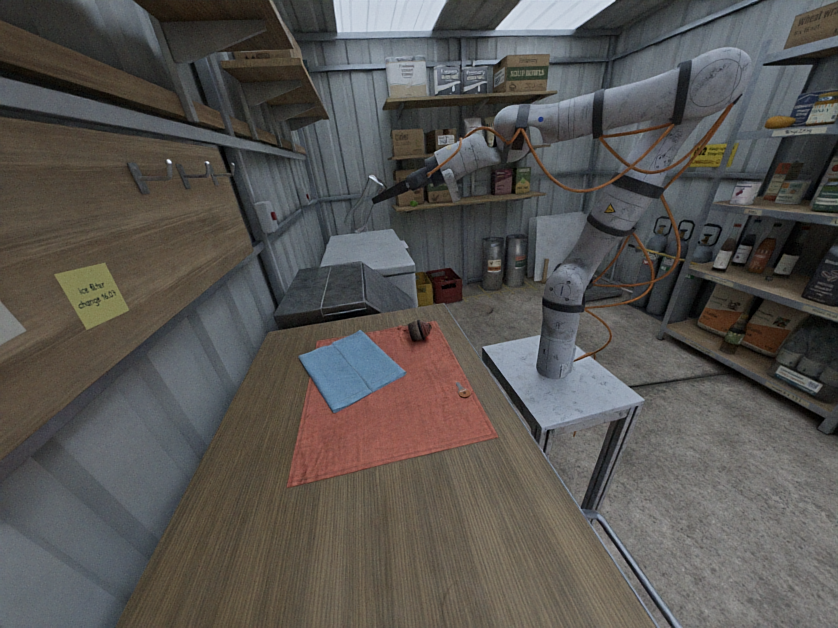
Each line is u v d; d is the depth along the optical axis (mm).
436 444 531
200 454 636
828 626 853
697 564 1016
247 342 943
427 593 348
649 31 2346
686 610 916
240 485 490
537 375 851
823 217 1305
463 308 2938
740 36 1815
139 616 346
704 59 424
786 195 1563
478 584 351
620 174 512
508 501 435
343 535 411
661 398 1702
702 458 1358
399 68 2244
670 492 1238
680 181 2319
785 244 1760
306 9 1873
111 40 576
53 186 350
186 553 404
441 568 368
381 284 1432
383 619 330
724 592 945
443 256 3299
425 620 327
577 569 356
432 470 489
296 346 875
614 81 2732
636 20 2435
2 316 281
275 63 978
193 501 471
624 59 2613
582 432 1542
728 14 1851
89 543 389
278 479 495
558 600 332
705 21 1952
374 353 792
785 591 932
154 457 502
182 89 700
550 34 2481
